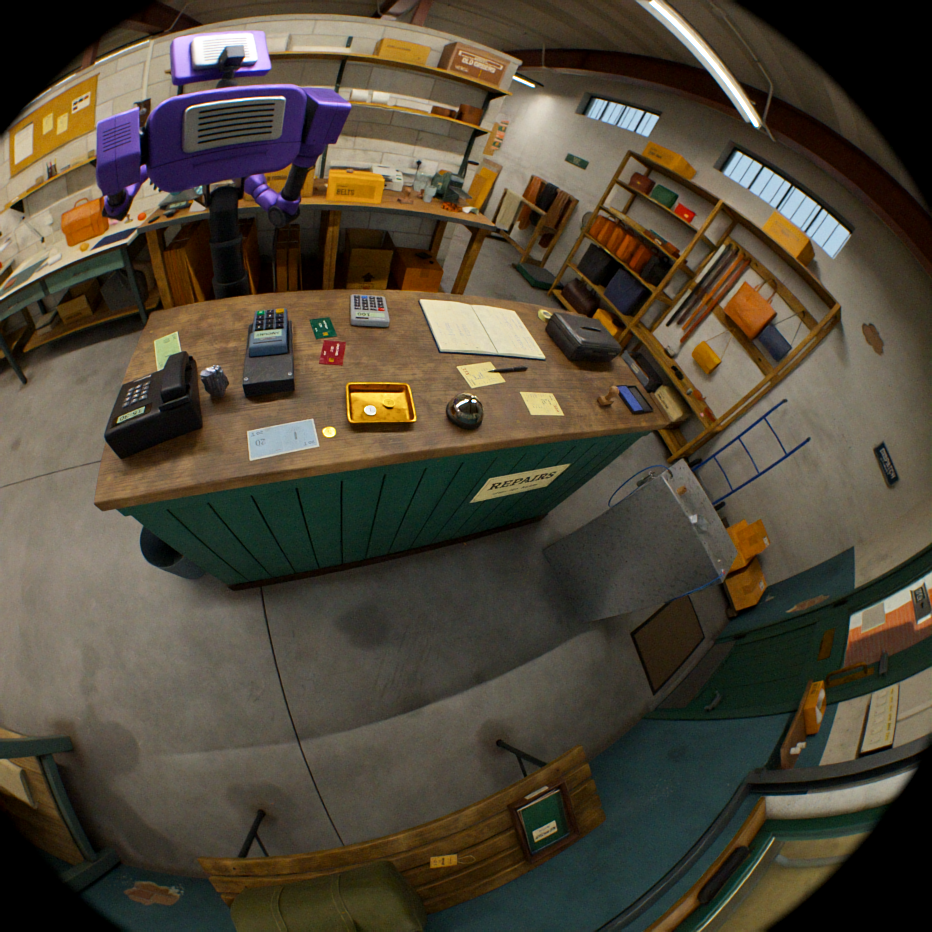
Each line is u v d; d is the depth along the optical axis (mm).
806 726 395
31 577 708
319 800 813
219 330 638
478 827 602
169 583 1052
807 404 1440
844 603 780
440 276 2205
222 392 539
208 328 632
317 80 948
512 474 969
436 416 679
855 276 708
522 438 721
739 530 1820
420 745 1045
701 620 1729
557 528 1762
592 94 1982
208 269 1657
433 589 1407
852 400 1053
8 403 927
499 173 3998
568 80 2055
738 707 846
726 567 861
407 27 700
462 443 662
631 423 901
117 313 1400
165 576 1058
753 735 612
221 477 481
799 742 367
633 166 2107
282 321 643
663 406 2474
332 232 1512
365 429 613
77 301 1146
